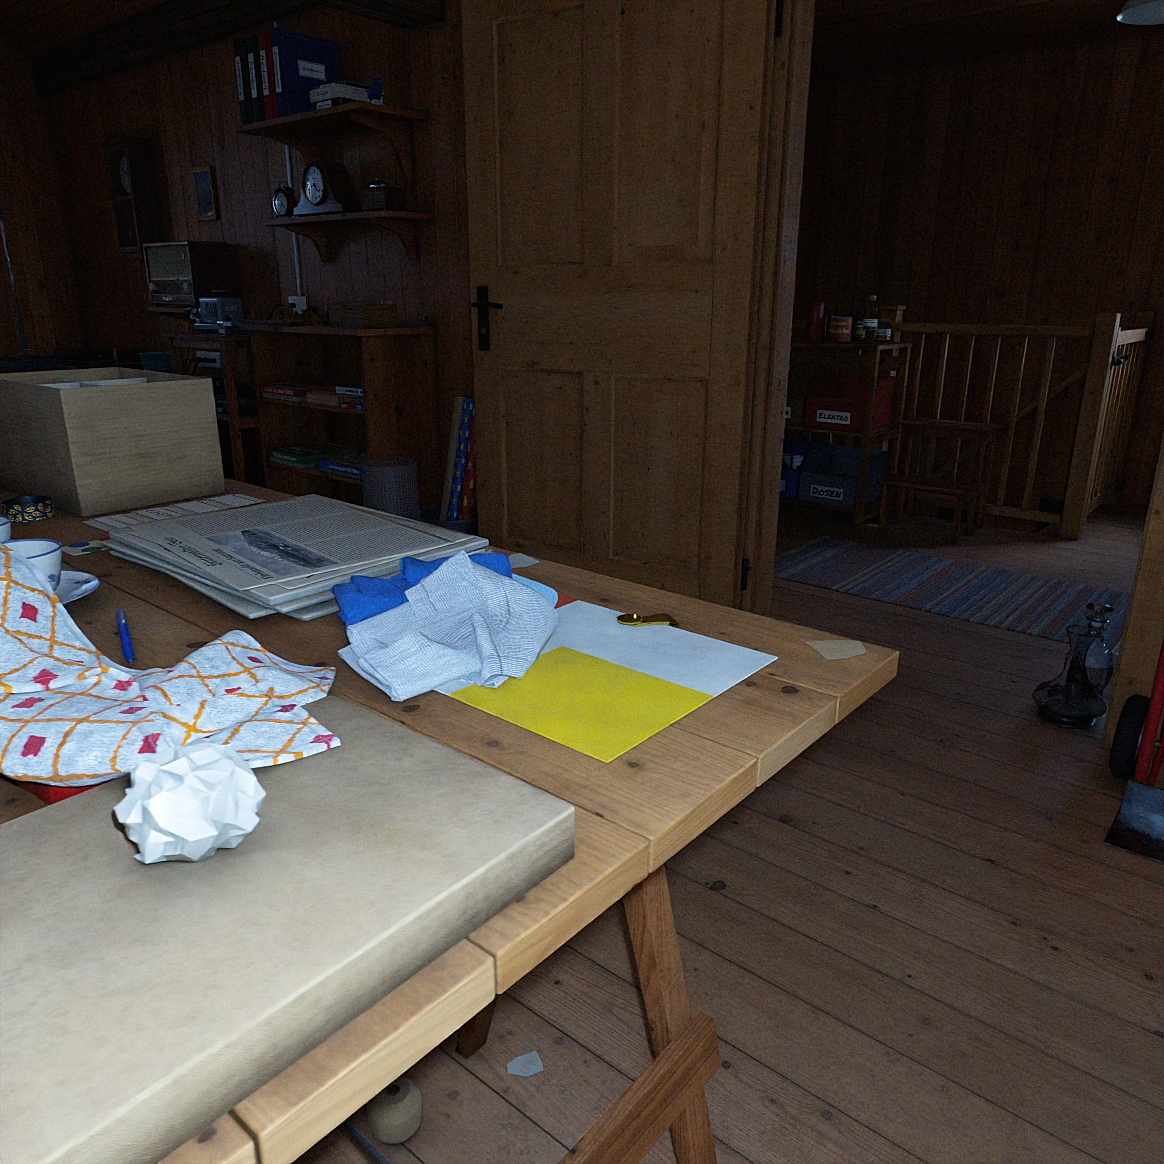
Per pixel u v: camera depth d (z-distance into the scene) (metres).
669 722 0.694
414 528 1.150
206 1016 0.367
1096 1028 1.373
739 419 2.627
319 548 1.058
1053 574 3.604
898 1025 1.377
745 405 2.621
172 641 0.851
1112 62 4.376
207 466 1.446
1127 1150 1.178
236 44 3.402
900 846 1.822
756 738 0.673
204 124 4.179
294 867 0.463
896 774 2.095
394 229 3.346
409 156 3.333
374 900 0.438
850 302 5.486
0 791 0.596
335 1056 0.391
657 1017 1.016
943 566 3.682
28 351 5.321
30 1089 0.333
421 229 3.401
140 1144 0.334
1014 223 4.810
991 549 3.955
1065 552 3.917
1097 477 4.285
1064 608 3.197
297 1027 0.384
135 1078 0.338
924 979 1.469
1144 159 4.382
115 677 0.624
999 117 4.742
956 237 5.013
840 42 4.501
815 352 4.638
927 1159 1.163
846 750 2.204
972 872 1.742
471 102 2.835
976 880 1.718
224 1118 0.362
